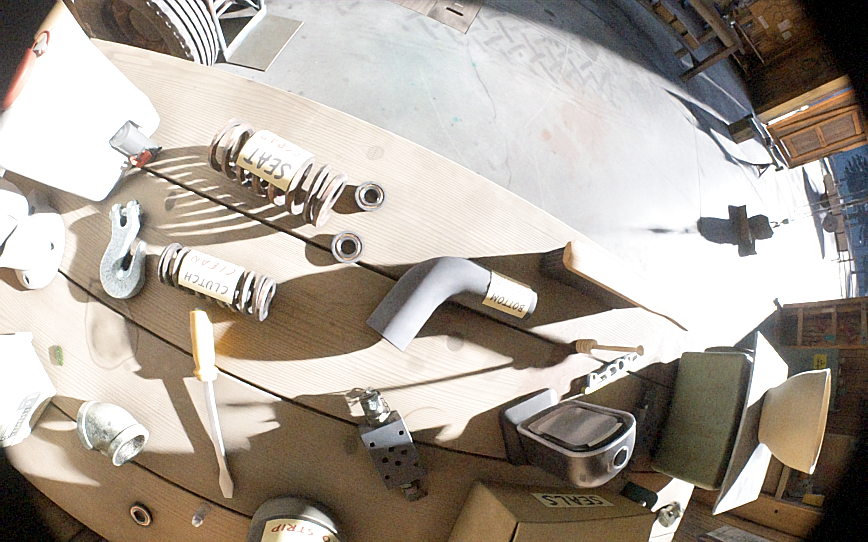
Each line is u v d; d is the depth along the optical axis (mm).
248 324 287
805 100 2494
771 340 2419
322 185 313
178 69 281
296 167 261
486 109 1436
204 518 235
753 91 3646
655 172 1815
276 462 275
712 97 2597
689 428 369
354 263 328
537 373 372
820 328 2080
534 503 289
